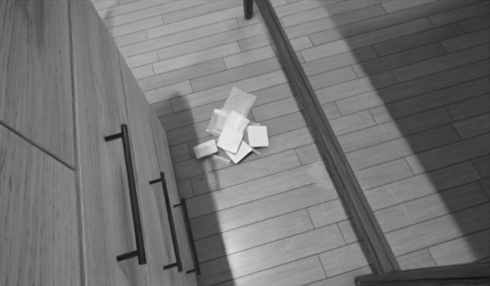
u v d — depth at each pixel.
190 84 1.106
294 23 1.201
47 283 0.206
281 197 0.894
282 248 0.830
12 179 0.201
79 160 0.308
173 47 1.194
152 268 0.440
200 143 0.994
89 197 0.305
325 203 0.876
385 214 0.849
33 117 0.247
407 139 0.945
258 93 1.065
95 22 0.513
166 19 1.268
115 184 0.389
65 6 0.393
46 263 0.211
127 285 0.336
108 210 0.343
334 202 0.875
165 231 0.583
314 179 0.910
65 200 0.259
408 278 0.504
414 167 0.903
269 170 0.934
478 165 0.891
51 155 0.261
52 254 0.221
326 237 0.834
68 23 0.387
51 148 0.261
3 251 0.177
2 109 0.212
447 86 1.019
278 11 1.238
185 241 0.763
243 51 1.157
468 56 1.066
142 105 0.713
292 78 0.835
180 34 1.222
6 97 0.220
